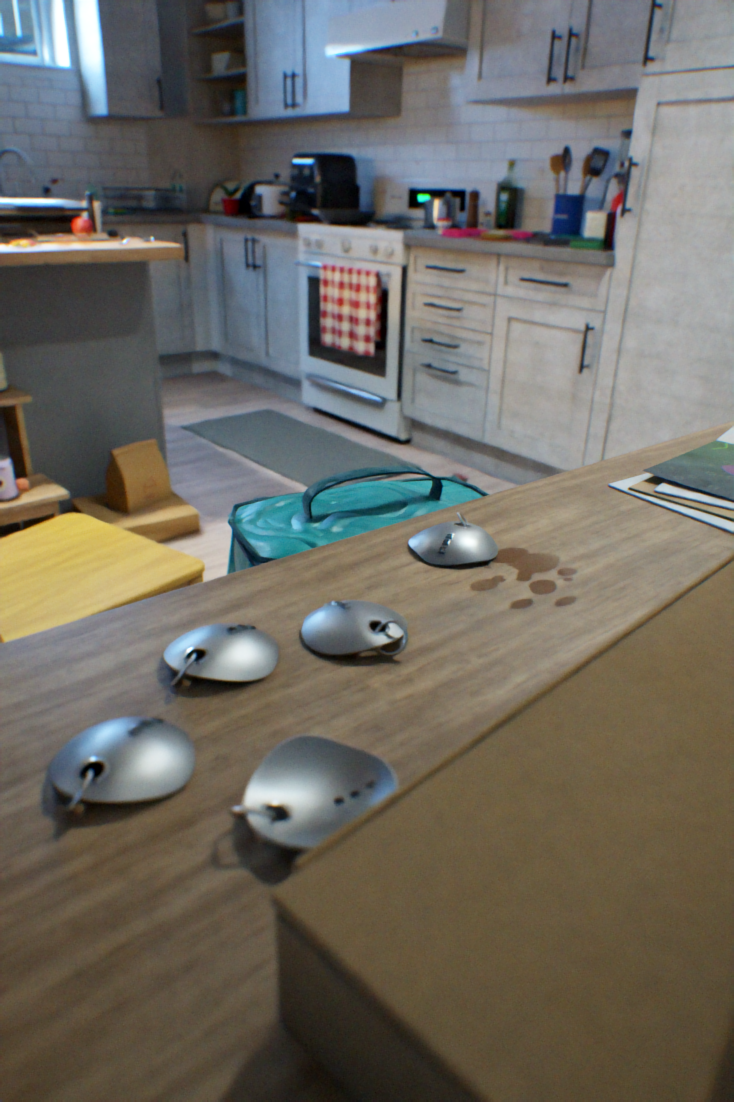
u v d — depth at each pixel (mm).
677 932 167
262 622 363
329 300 3577
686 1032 147
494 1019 148
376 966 158
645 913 171
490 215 3359
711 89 2156
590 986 155
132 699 308
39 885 226
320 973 167
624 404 2624
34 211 2484
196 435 3678
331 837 190
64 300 2486
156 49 4231
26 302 2418
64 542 1475
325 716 301
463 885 177
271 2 3943
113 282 2562
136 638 348
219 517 2792
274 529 637
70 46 4262
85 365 2597
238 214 4626
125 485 2552
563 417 2834
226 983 200
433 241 3055
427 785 206
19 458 2436
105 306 2572
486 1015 149
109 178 4612
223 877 230
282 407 4166
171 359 4697
